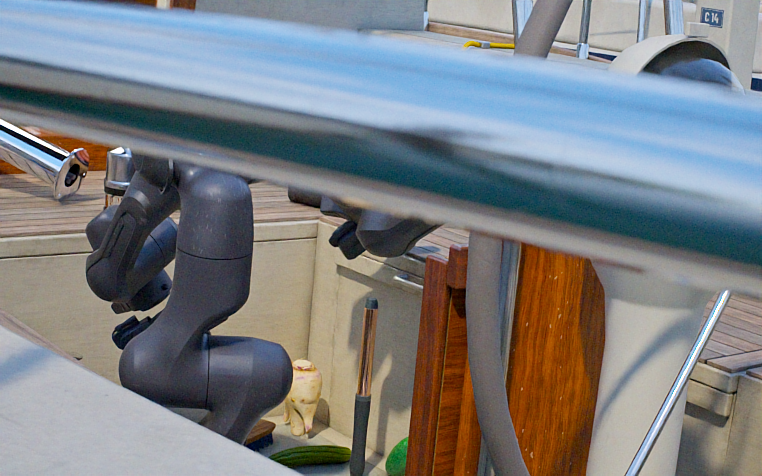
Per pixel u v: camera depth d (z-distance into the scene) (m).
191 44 0.195
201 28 0.199
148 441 0.654
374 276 2.805
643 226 0.151
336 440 2.907
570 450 1.819
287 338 2.996
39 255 2.610
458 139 0.164
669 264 0.151
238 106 0.186
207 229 1.995
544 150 0.157
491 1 7.012
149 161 2.019
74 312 2.678
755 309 2.515
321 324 2.988
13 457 0.615
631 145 0.151
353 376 2.909
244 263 2.033
